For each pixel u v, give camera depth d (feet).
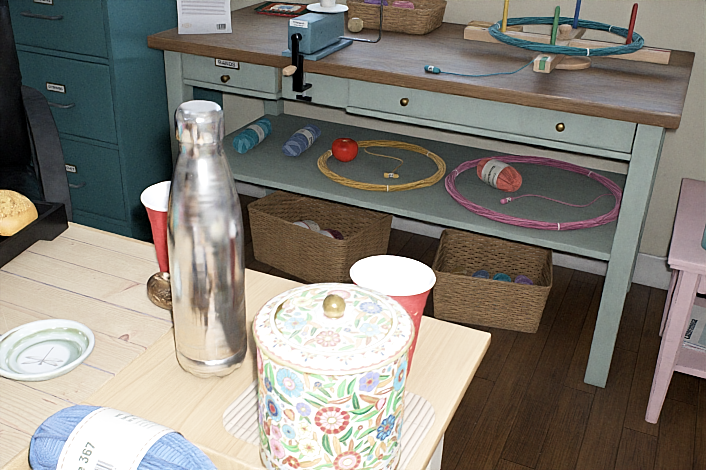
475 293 7.214
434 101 6.194
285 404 1.885
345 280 7.824
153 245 3.225
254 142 7.978
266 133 8.221
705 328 6.433
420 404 2.346
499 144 8.295
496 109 6.006
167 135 8.662
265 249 8.229
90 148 8.195
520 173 7.611
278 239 8.026
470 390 6.504
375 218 8.354
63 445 1.843
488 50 6.893
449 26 7.781
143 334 2.628
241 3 8.912
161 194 2.894
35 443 1.900
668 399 6.483
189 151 2.118
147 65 8.081
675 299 5.682
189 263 2.219
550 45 5.997
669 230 7.904
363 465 1.955
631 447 5.940
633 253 5.994
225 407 2.315
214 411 2.297
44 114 5.684
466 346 2.642
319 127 8.658
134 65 7.892
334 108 8.960
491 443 5.928
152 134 8.409
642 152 5.654
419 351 2.606
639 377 6.744
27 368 2.393
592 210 6.873
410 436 2.216
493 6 7.732
